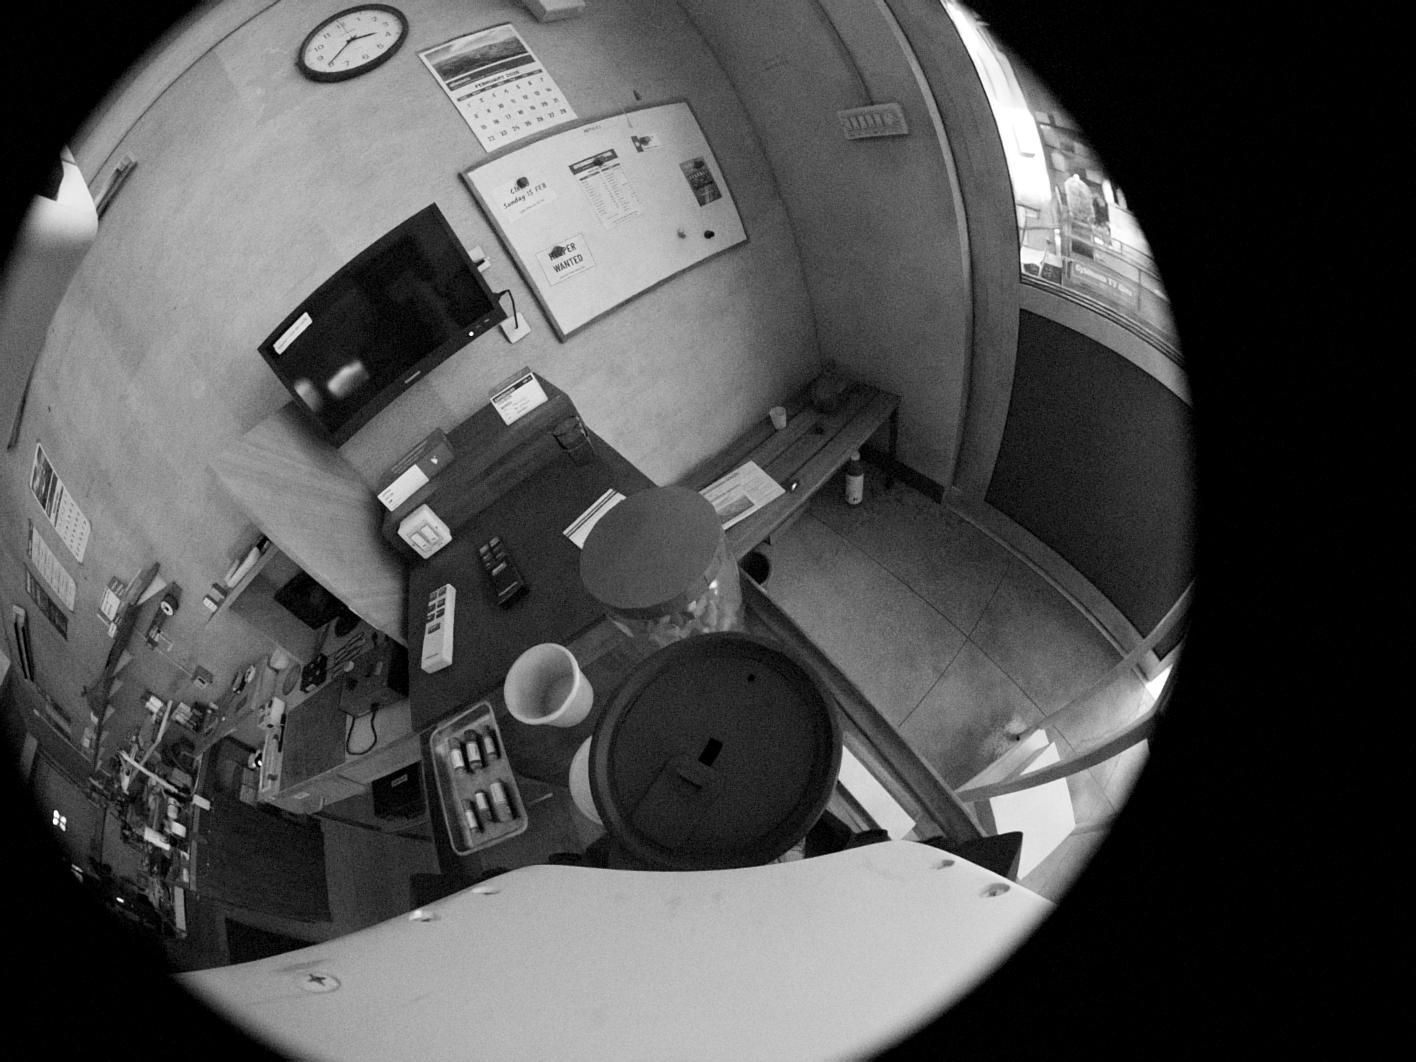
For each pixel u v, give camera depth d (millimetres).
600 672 495
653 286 925
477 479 723
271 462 554
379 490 740
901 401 1000
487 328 669
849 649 939
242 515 802
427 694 466
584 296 885
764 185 859
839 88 386
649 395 1106
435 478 747
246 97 257
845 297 971
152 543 672
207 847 528
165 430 589
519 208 719
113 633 520
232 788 1045
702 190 815
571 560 527
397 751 614
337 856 1062
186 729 993
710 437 1267
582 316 910
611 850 86
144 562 672
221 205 413
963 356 647
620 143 689
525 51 474
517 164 657
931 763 540
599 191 750
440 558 710
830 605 1077
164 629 786
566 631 441
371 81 405
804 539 1309
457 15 345
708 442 1274
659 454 1223
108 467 500
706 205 843
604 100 616
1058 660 377
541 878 52
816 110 508
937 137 277
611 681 518
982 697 543
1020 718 399
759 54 455
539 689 380
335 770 570
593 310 911
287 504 549
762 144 770
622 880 51
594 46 502
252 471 488
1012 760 302
